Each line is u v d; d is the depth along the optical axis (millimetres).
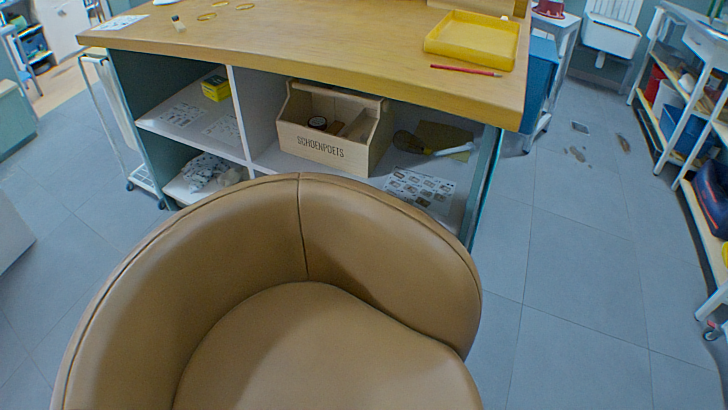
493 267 1438
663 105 1983
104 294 530
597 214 1668
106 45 946
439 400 656
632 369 1074
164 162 1539
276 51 706
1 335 1086
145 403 550
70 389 407
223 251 727
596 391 1034
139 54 1247
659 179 1903
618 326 1207
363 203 714
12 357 1029
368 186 743
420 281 703
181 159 1638
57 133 2273
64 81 3082
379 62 656
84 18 3627
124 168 1683
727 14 1841
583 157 2037
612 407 987
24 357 1039
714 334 1068
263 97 1062
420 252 672
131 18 1061
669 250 1479
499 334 1218
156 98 1396
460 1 959
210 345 720
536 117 1276
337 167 1072
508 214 1665
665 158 1835
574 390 1046
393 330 772
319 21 865
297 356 710
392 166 1088
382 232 699
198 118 1313
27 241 1421
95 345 472
